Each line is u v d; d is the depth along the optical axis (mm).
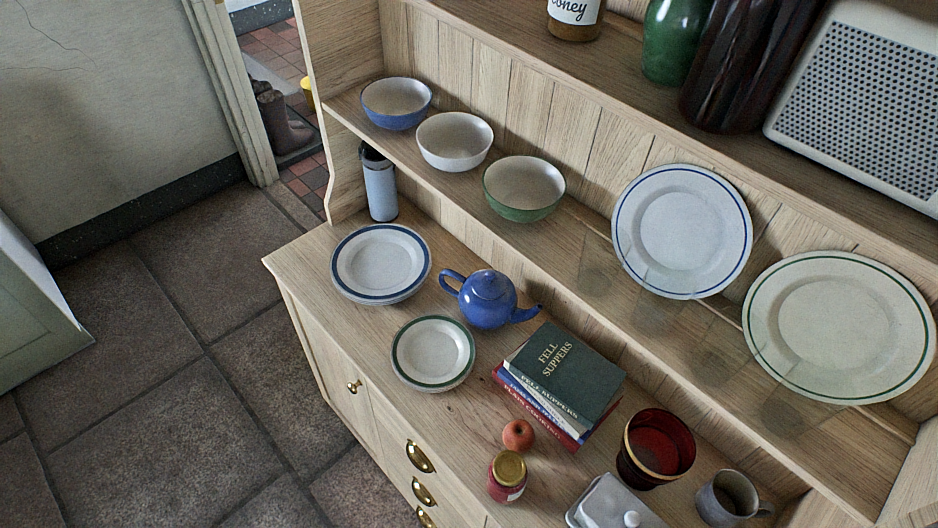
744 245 731
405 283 1271
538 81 898
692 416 1060
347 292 1245
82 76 2058
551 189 956
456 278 1196
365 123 1118
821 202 479
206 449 1897
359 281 1286
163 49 2204
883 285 639
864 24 420
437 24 1016
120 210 2474
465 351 1156
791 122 500
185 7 2115
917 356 630
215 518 1750
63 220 2318
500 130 1041
